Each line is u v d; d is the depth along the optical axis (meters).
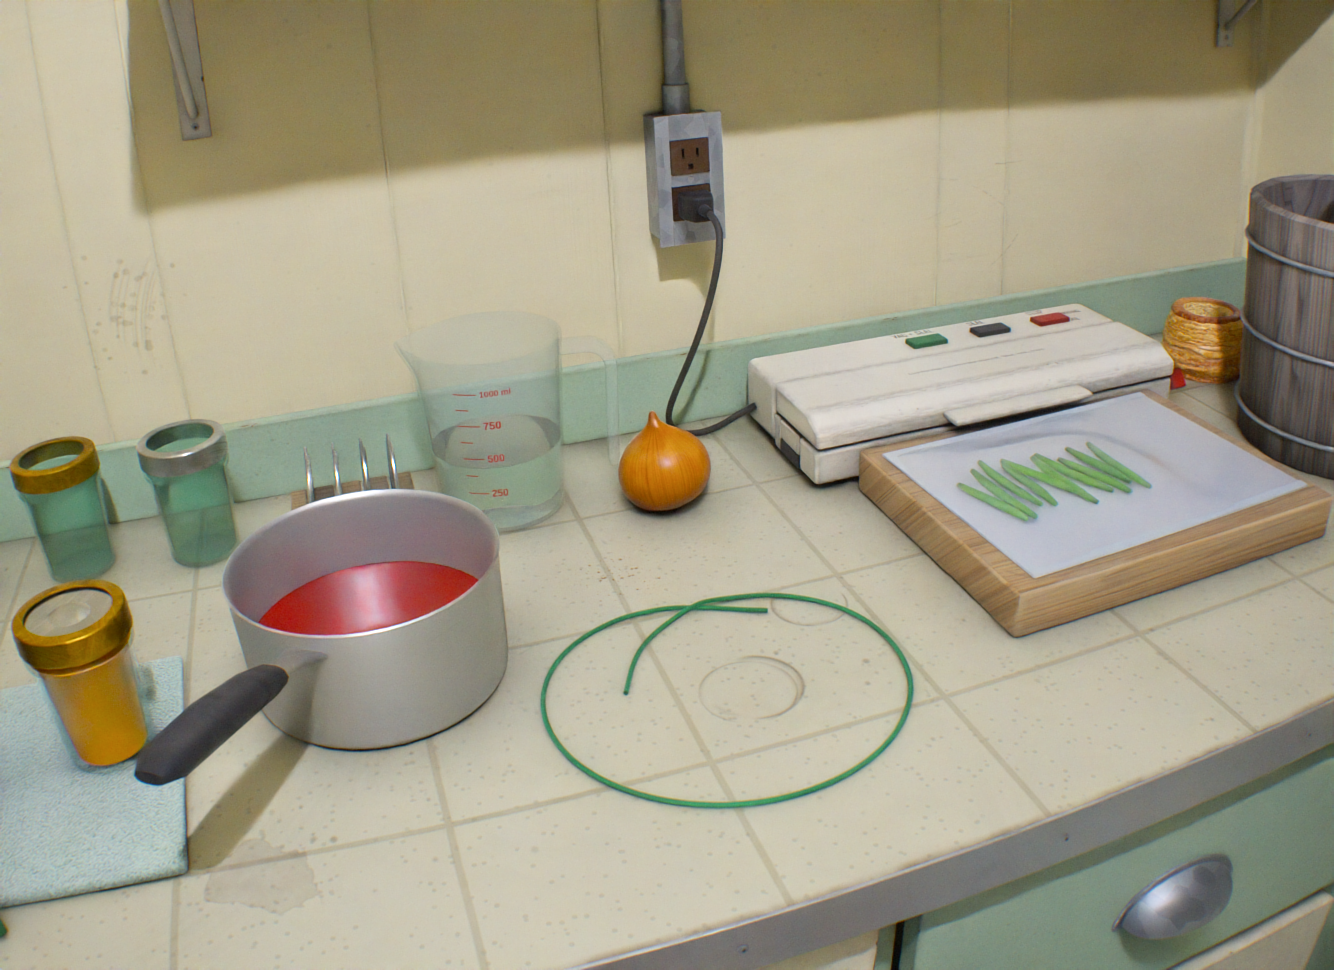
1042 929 0.625
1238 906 0.700
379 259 0.950
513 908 0.534
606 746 0.647
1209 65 1.129
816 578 0.800
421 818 0.597
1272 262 0.861
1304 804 0.677
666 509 0.885
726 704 0.676
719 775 0.618
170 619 0.789
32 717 0.670
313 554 0.766
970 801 0.581
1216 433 0.880
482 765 0.636
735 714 0.667
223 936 0.516
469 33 0.906
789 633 0.740
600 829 0.584
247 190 0.897
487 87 0.926
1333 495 0.840
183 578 0.842
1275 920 0.747
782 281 1.068
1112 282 1.149
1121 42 1.087
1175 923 0.634
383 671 0.627
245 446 0.940
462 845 0.576
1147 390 0.968
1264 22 1.123
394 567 0.783
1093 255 1.166
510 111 0.939
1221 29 1.112
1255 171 1.184
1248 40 1.134
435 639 0.638
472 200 0.956
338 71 0.886
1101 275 1.178
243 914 0.530
